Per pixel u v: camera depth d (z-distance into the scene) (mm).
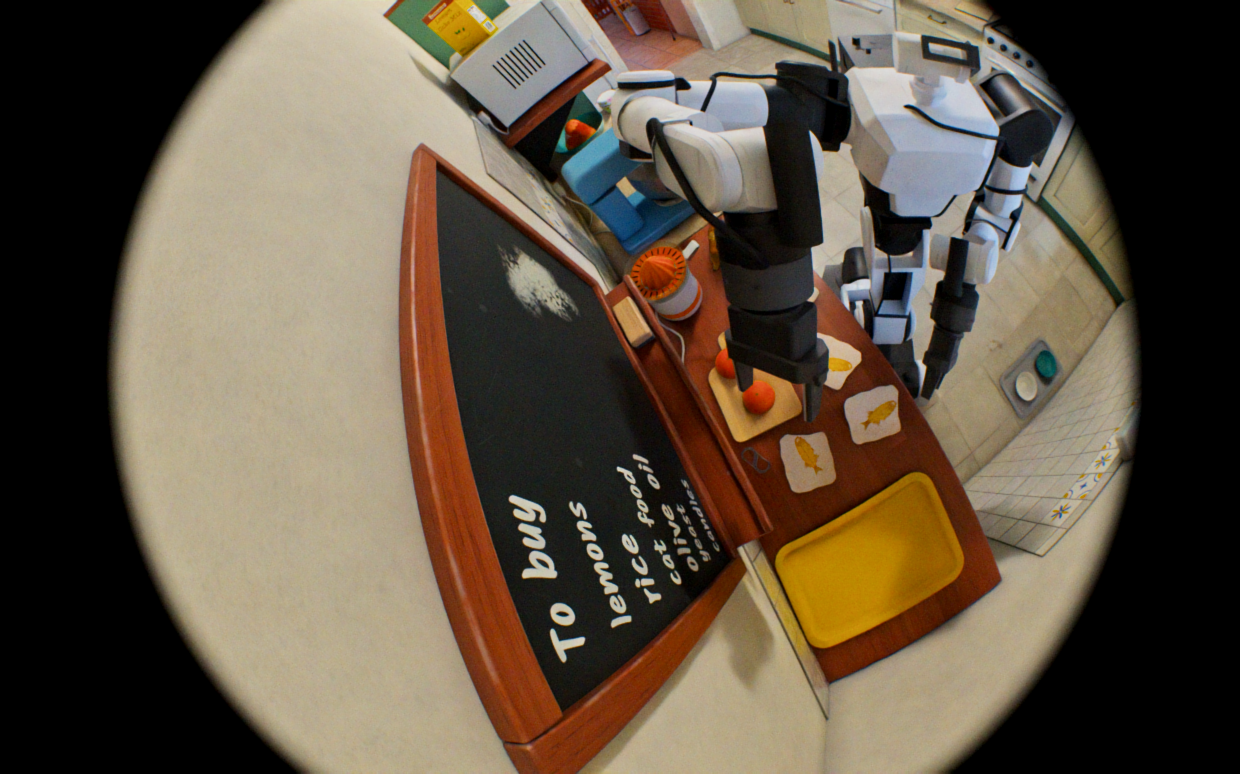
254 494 85
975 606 393
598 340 544
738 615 394
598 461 328
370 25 494
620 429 416
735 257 280
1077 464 401
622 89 386
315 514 107
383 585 115
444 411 188
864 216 688
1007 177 337
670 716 186
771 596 534
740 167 227
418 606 123
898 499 567
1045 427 732
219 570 56
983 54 652
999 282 1102
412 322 204
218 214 103
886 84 341
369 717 68
